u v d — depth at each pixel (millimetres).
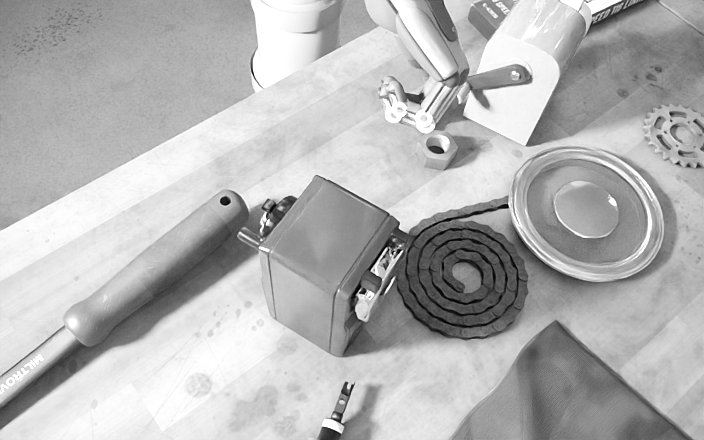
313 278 372
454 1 661
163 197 525
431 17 313
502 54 506
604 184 561
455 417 454
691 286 518
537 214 542
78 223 508
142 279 453
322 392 456
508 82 515
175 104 1690
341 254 379
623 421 459
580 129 590
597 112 601
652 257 517
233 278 494
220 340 469
